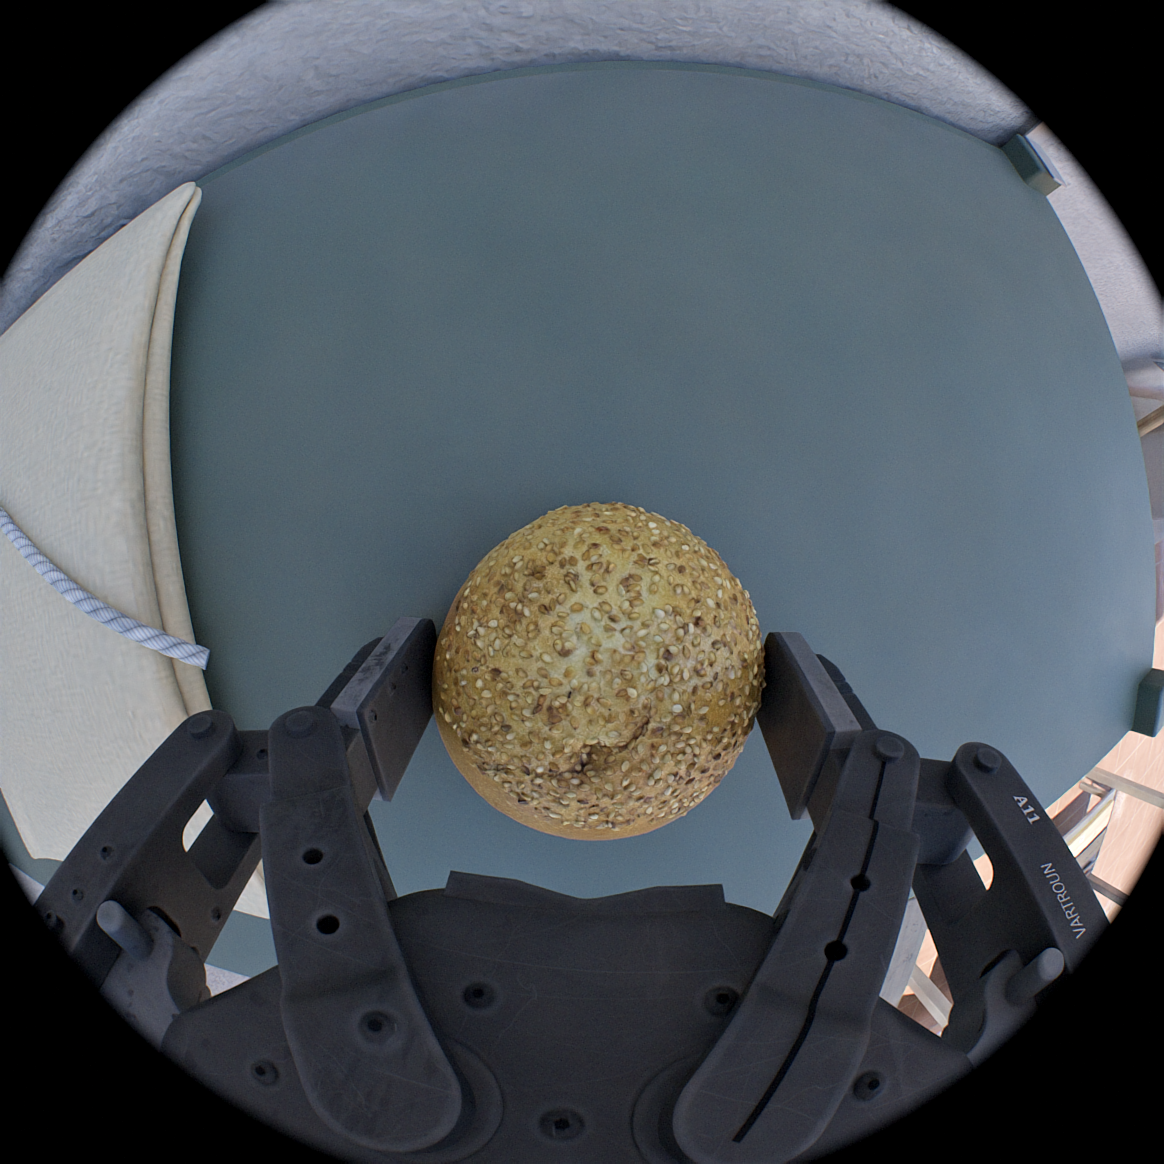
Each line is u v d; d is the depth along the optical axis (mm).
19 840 114
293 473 117
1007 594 121
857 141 119
